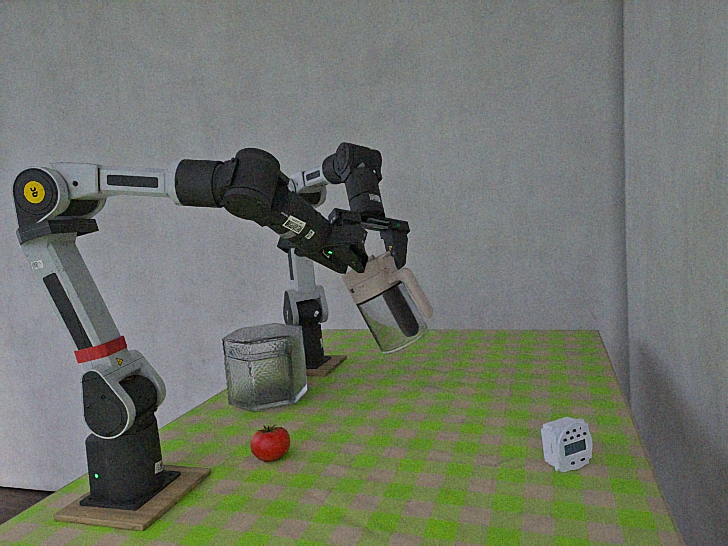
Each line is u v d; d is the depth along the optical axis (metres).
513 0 1.564
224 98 1.898
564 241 1.606
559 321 1.641
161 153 2.011
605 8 1.495
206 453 0.838
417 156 1.710
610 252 1.571
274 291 1.939
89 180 0.650
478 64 1.616
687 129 0.880
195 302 2.053
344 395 1.048
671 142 0.985
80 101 2.093
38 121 2.169
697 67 0.820
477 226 1.680
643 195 1.260
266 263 1.934
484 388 1.027
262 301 1.960
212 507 0.680
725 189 0.713
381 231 0.914
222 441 0.878
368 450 0.801
